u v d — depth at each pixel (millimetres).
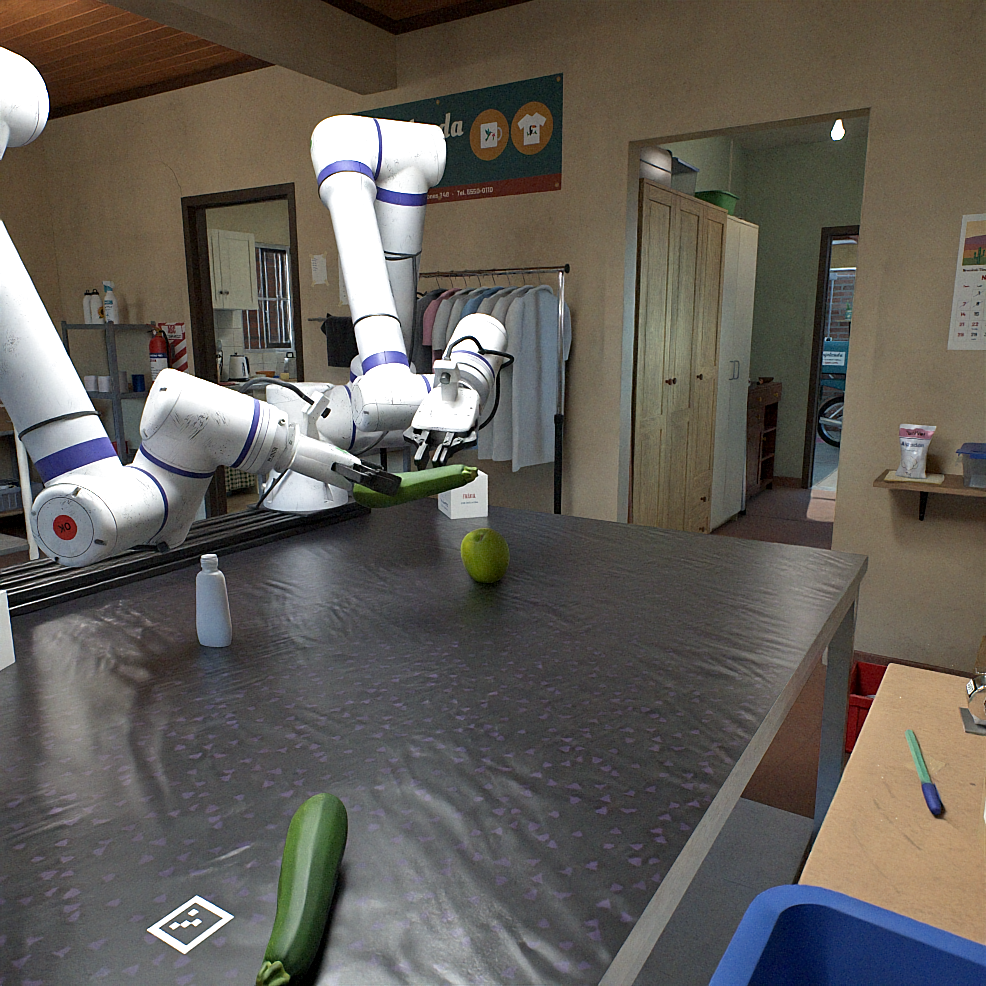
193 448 1050
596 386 3550
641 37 3193
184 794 816
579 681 1071
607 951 609
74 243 5457
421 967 595
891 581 3031
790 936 427
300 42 3339
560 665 1122
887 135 2799
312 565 1602
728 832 1764
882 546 3028
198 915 648
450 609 1347
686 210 4001
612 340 3473
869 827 677
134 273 5166
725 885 1598
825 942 428
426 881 686
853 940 421
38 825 767
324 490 1915
